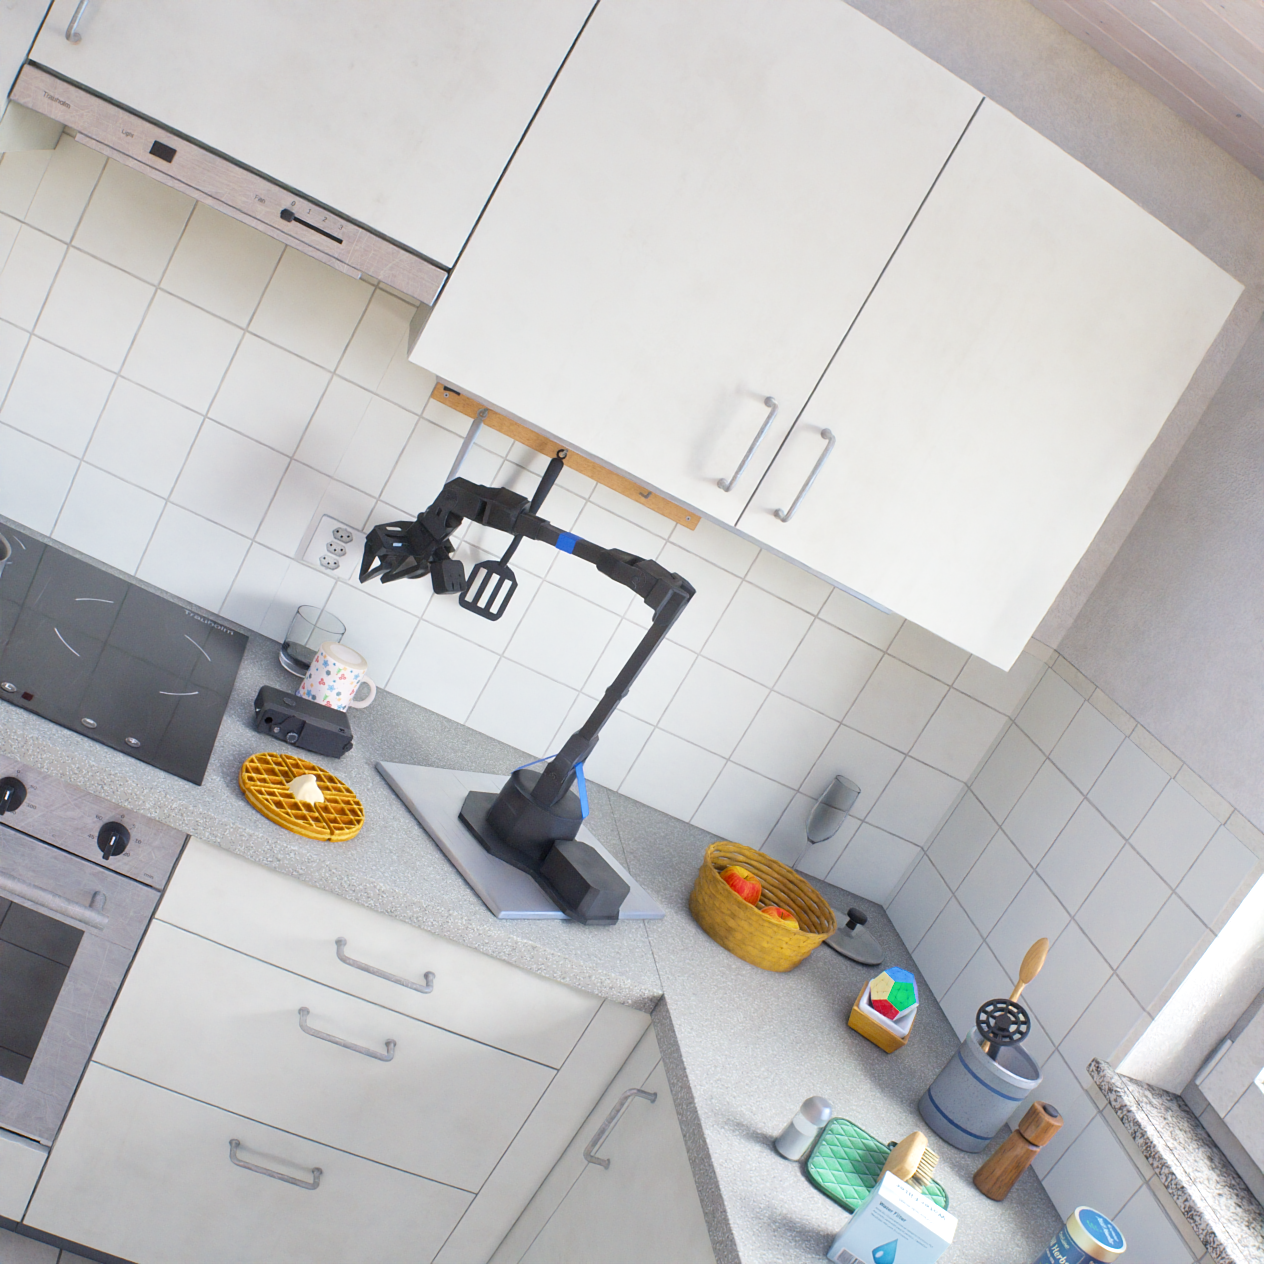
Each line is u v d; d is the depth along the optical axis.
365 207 1.604
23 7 1.447
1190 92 1.905
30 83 1.479
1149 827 1.939
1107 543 2.316
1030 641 2.359
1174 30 1.701
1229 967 1.751
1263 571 1.949
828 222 1.693
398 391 2.031
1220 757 1.875
